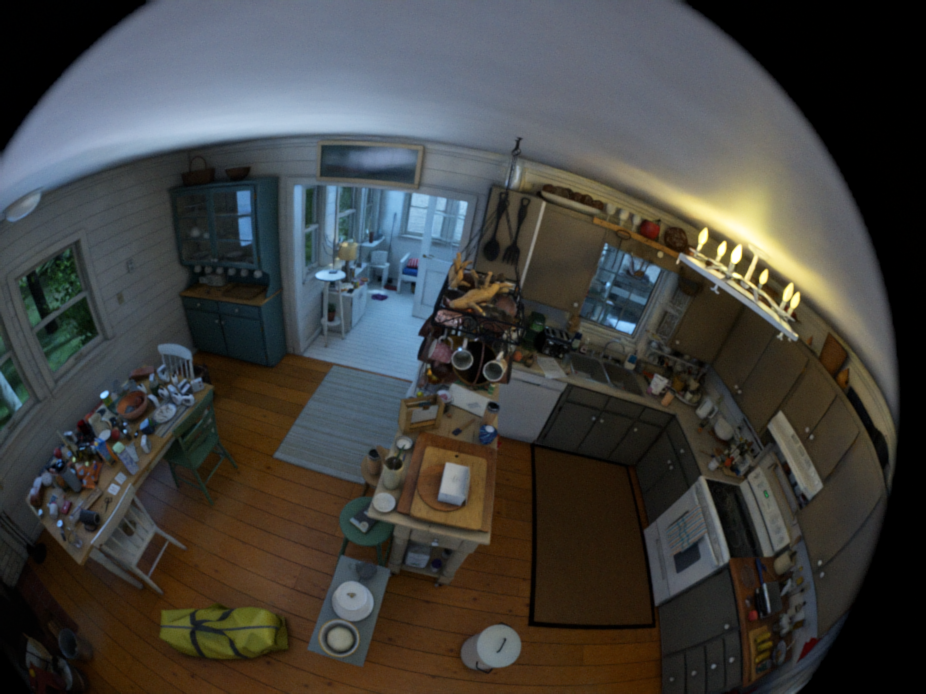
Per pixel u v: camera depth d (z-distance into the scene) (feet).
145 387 6.792
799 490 3.956
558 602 6.660
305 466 8.858
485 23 0.485
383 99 1.909
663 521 7.319
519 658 5.621
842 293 0.848
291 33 0.571
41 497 3.735
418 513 4.917
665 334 8.251
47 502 3.792
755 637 2.755
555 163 5.214
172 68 0.580
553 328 9.338
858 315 0.752
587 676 5.174
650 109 0.718
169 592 5.429
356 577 5.330
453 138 4.987
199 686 4.068
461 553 5.450
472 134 3.729
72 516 3.823
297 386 11.290
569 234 6.987
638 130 1.065
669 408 8.278
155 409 6.327
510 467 9.814
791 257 1.491
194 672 4.269
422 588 6.788
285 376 11.605
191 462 6.412
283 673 4.837
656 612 6.282
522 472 9.715
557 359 9.198
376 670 5.243
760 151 0.431
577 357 9.747
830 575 1.790
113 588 4.920
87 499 4.203
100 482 4.623
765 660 2.237
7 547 3.265
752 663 2.345
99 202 5.234
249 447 9.027
